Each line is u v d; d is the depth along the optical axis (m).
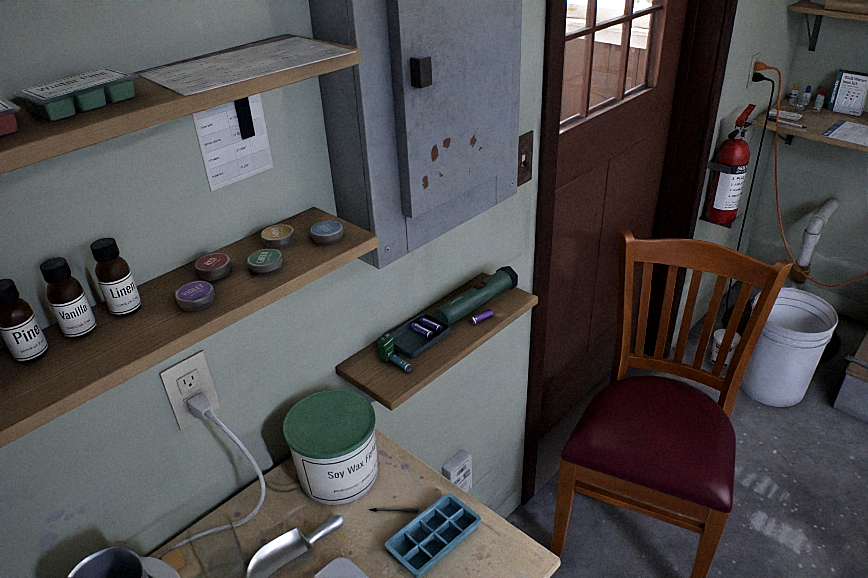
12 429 0.634
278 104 0.901
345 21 0.839
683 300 2.586
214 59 0.763
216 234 0.904
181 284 0.839
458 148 1.035
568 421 2.373
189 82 0.684
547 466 2.203
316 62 0.744
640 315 1.822
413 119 0.938
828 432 2.278
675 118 2.129
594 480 1.683
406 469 1.132
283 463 1.153
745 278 1.660
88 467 0.883
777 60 2.407
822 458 2.182
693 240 1.716
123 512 0.954
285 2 0.851
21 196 0.700
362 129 0.912
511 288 1.357
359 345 1.217
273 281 0.836
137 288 0.835
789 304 2.430
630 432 1.677
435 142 0.990
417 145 0.964
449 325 1.275
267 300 0.820
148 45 0.742
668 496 1.592
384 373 1.164
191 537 1.021
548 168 1.452
